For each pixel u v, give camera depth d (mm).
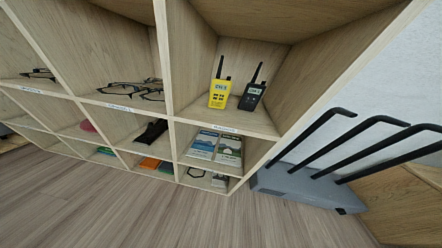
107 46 344
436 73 391
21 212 506
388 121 374
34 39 226
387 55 385
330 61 196
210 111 347
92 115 368
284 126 270
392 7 130
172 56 204
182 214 577
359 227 633
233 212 615
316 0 142
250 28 290
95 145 692
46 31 236
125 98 347
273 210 650
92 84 340
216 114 333
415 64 386
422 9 116
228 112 359
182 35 212
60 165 713
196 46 281
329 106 532
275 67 456
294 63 336
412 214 520
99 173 702
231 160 482
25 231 459
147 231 506
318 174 695
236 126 286
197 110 340
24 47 369
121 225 512
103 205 566
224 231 541
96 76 343
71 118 541
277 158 660
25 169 665
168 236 501
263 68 466
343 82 171
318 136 655
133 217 542
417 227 498
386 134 568
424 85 417
